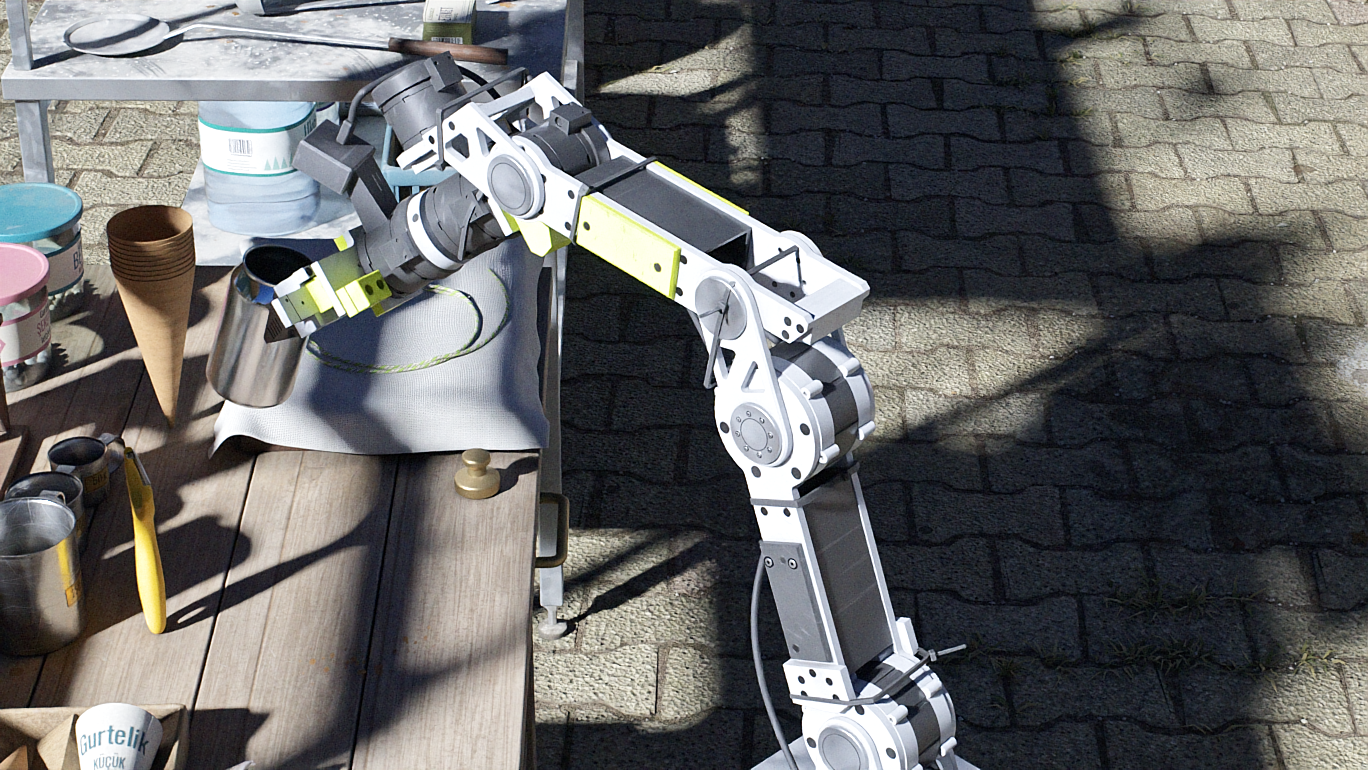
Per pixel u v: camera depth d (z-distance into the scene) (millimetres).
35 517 1959
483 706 1911
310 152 1672
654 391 3814
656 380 3844
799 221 4365
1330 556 3515
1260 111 4919
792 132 4703
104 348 2362
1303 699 3214
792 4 5284
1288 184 4622
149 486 1870
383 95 1655
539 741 3045
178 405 2277
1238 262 4321
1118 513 3586
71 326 2395
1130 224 4431
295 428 2193
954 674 3219
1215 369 3982
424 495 2169
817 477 1611
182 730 1808
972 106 4861
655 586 3354
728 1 5280
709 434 3715
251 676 1925
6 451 2167
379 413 2203
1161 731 3143
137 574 1939
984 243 4330
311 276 1667
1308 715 3184
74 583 1931
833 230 4345
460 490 2165
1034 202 4489
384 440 2203
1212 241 4389
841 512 1592
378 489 2173
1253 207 4530
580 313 4020
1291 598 3420
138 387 2312
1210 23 5330
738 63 4981
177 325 2171
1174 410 3858
